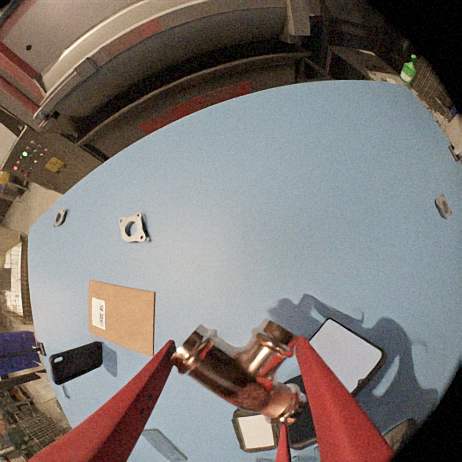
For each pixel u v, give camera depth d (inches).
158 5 6.72
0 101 10.33
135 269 14.40
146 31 9.28
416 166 6.13
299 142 11.25
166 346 3.75
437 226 4.77
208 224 12.85
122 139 35.93
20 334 63.83
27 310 49.81
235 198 12.46
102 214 17.01
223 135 13.70
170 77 23.40
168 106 30.17
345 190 9.50
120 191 16.61
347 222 9.23
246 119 13.21
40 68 9.87
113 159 18.15
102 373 14.06
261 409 2.39
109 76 14.17
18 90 10.08
